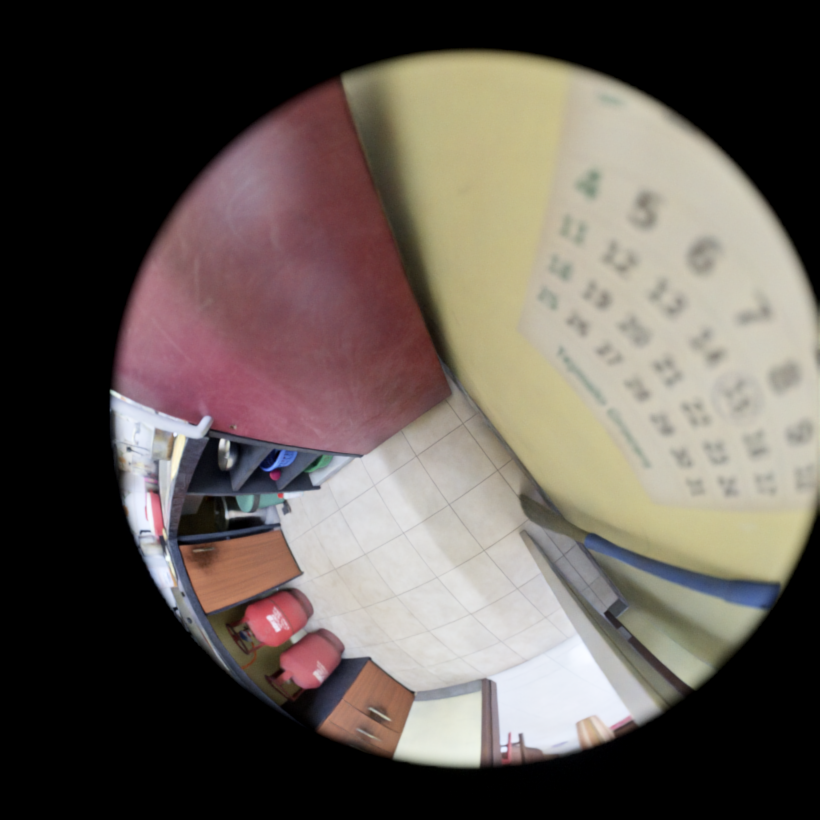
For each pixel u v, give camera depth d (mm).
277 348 212
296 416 349
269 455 592
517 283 181
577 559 713
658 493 144
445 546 778
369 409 547
